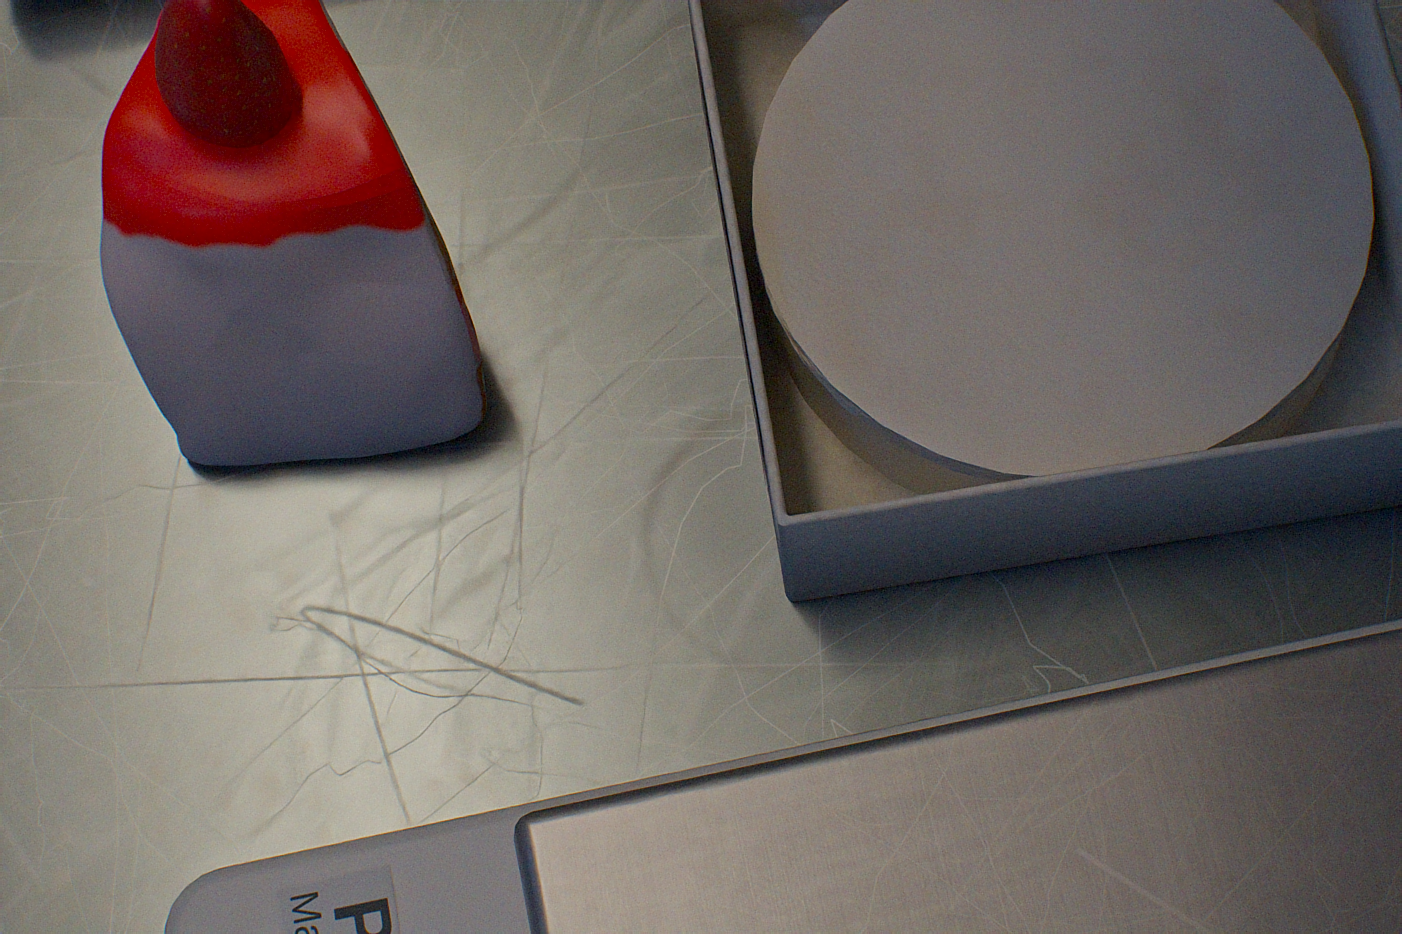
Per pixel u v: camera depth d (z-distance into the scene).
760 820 0.497
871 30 0.577
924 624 0.563
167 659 0.570
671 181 0.601
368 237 0.541
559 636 0.566
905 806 0.497
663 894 0.494
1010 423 0.545
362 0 0.622
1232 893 0.488
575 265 0.596
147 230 0.540
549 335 0.590
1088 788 0.496
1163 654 0.557
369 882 0.510
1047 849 0.492
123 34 0.622
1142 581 0.563
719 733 0.557
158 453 0.586
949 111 0.570
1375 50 0.555
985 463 0.542
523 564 0.572
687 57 0.612
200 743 0.563
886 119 0.570
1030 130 0.567
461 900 0.508
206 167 0.536
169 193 0.537
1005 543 0.551
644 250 0.596
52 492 0.584
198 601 0.574
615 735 0.558
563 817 0.500
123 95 0.541
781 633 0.564
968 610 0.563
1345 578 0.561
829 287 0.557
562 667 0.564
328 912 0.508
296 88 0.537
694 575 0.569
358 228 0.539
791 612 0.565
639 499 0.576
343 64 0.539
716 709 0.559
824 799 0.498
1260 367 0.546
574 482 0.578
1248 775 0.495
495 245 0.598
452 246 0.599
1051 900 0.489
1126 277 0.554
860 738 0.515
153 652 0.571
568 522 0.575
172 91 0.523
